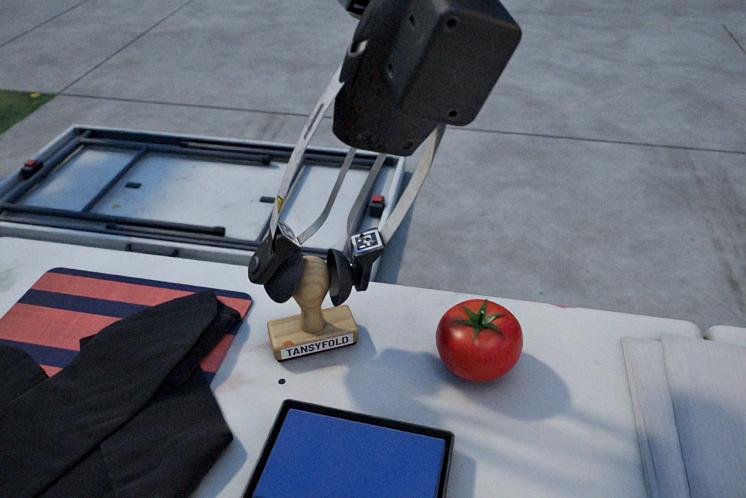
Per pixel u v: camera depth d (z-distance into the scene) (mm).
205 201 1865
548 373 425
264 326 460
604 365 431
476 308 411
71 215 1761
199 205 1848
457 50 254
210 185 1937
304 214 1812
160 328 433
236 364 430
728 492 346
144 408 393
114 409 390
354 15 327
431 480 345
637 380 413
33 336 447
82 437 374
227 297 481
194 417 388
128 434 377
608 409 401
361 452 359
